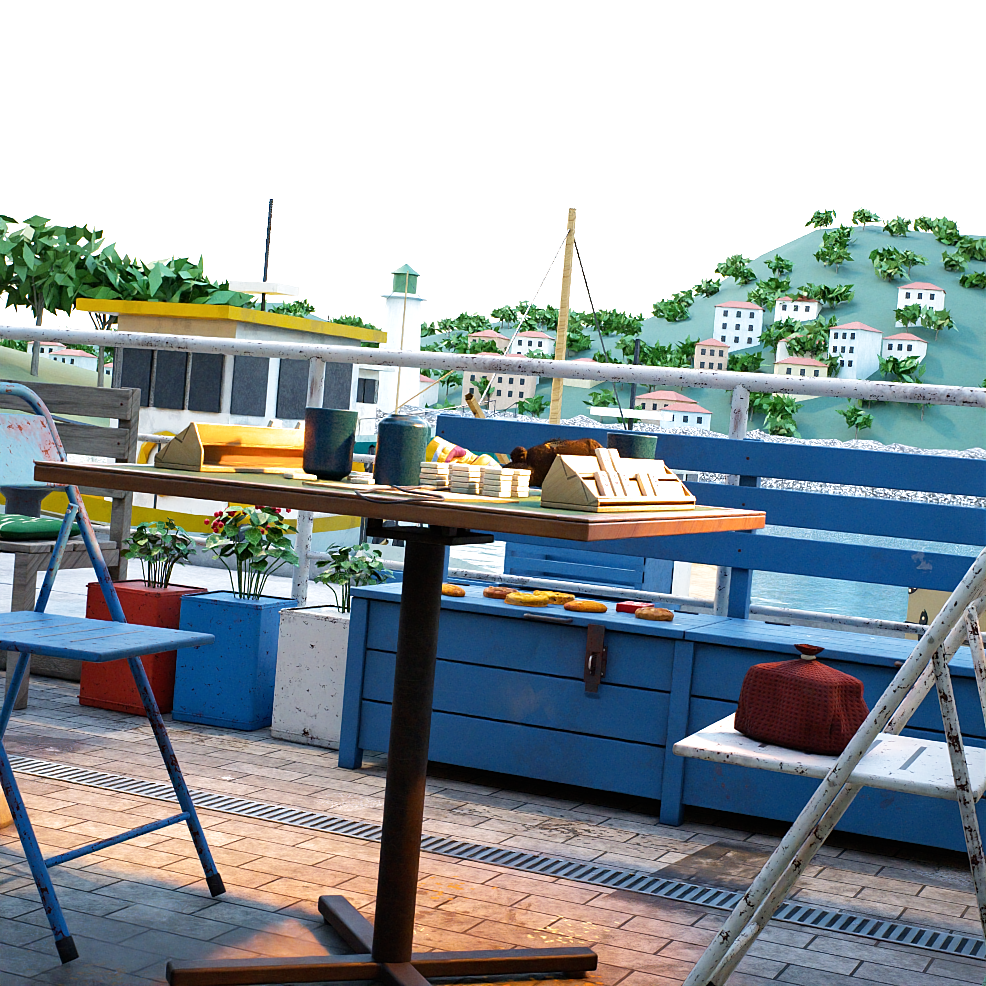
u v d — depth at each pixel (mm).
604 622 3805
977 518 3865
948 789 2062
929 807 3543
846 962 2848
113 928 2699
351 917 2729
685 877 3314
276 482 2299
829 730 2193
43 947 2578
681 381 4317
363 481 2477
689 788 3748
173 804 3564
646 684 3788
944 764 2214
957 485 3883
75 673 4972
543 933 2868
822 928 3035
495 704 3933
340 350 4705
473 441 4362
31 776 3712
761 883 2088
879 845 3737
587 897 3115
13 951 2548
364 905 2944
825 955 2878
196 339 4892
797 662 2253
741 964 2788
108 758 3963
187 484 2215
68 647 2573
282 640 4363
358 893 3015
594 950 2797
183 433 2443
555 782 4119
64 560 4593
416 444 2516
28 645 2584
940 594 4727
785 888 2513
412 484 2515
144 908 2819
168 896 2899
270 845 3296
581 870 3290
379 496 2119
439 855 3328
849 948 2931
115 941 2635
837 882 3380
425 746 2518
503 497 2438
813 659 2250
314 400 4740
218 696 4456
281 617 4365
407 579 2505
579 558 7342
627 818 3793
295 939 2721
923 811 3548
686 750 2180
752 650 3693
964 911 3240
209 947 2645
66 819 3364
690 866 3404
